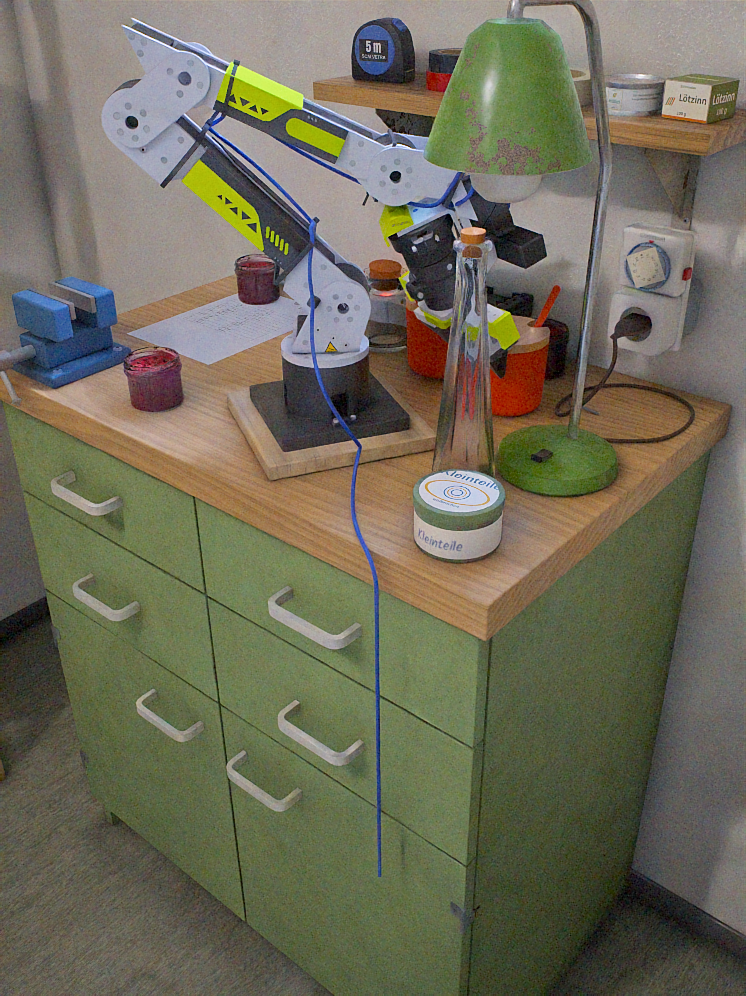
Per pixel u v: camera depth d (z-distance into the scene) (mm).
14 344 1954
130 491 1178
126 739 1492
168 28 1504
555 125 719
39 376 1214
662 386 1195
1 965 1512
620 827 1453
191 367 1257
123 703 1445
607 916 1574
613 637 1147
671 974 1489
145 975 1496
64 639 1492
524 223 1235
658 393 1178
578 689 1115
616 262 1174
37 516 1377
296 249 972
